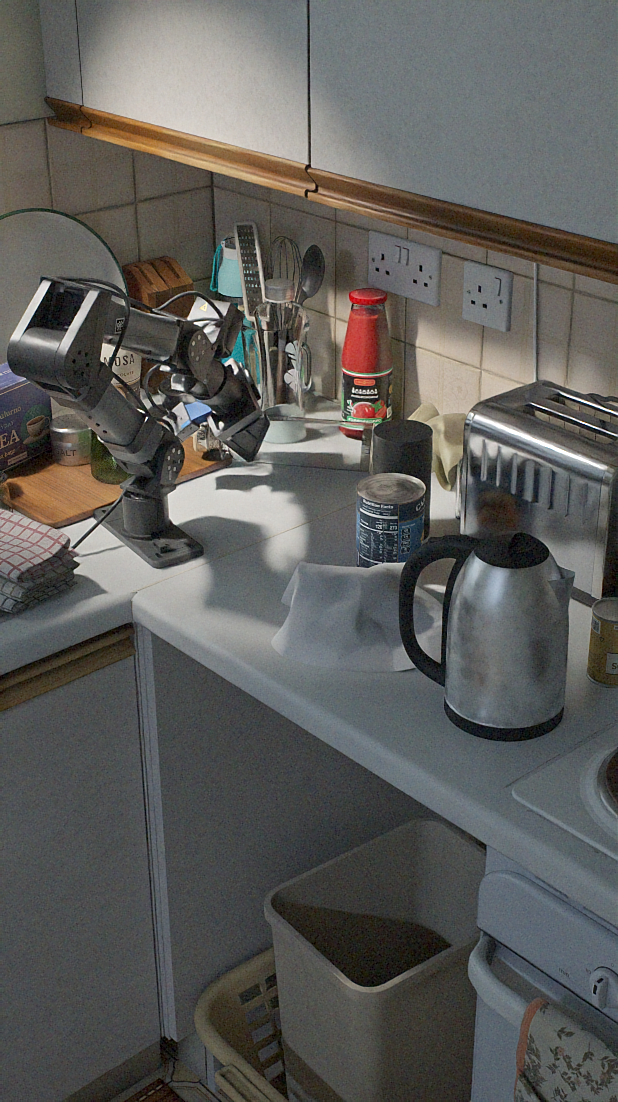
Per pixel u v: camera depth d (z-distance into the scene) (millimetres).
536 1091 1491
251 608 1875
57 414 2429
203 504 2139
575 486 1816
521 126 1616
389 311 2315
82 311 1763
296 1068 2244
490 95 1635
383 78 1747
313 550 2012
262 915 2288
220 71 1963
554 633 1574
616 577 1846
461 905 2315
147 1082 2381
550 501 1856
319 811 2294
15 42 2224
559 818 1486
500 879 1531
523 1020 1482
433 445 2202
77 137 2340
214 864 2172
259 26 1880
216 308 2018
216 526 2077
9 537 1910
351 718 1658
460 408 2264
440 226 1763
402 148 1759
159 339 1923
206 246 2583
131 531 2022
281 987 2195
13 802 1916
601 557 1817
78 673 1910
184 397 2408
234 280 2445
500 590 1551
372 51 1747
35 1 2223
